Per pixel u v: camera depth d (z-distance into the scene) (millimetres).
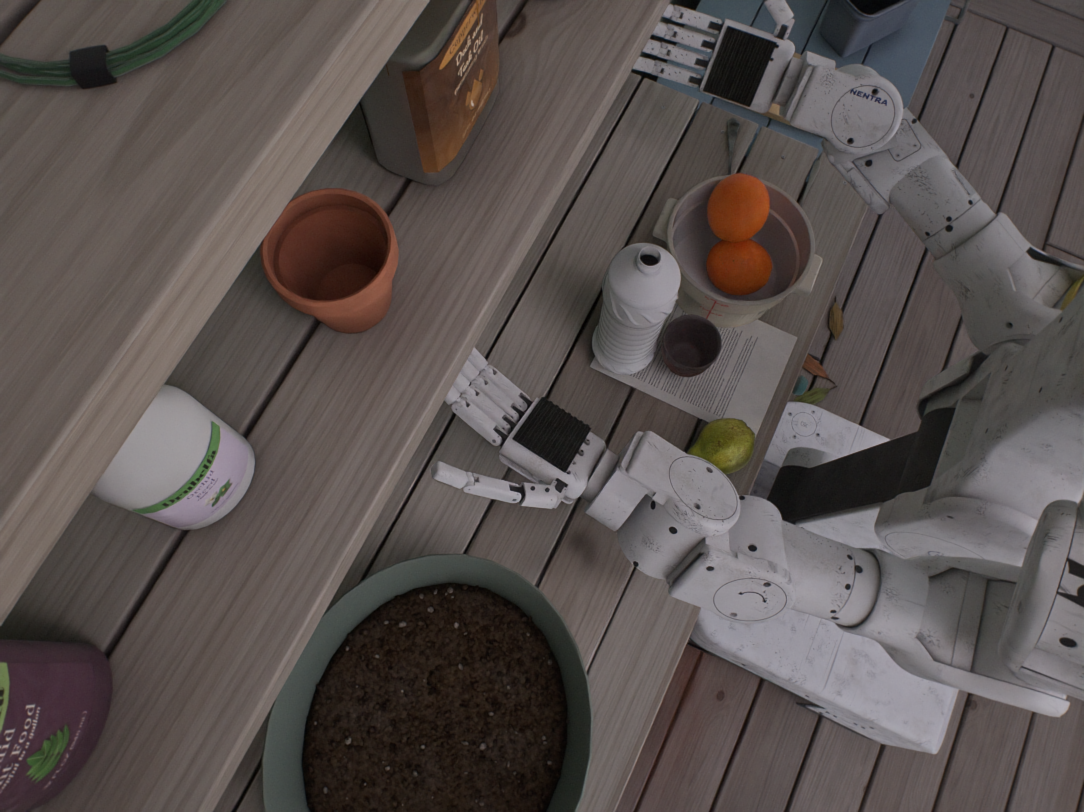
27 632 459
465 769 840
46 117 223
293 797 810
